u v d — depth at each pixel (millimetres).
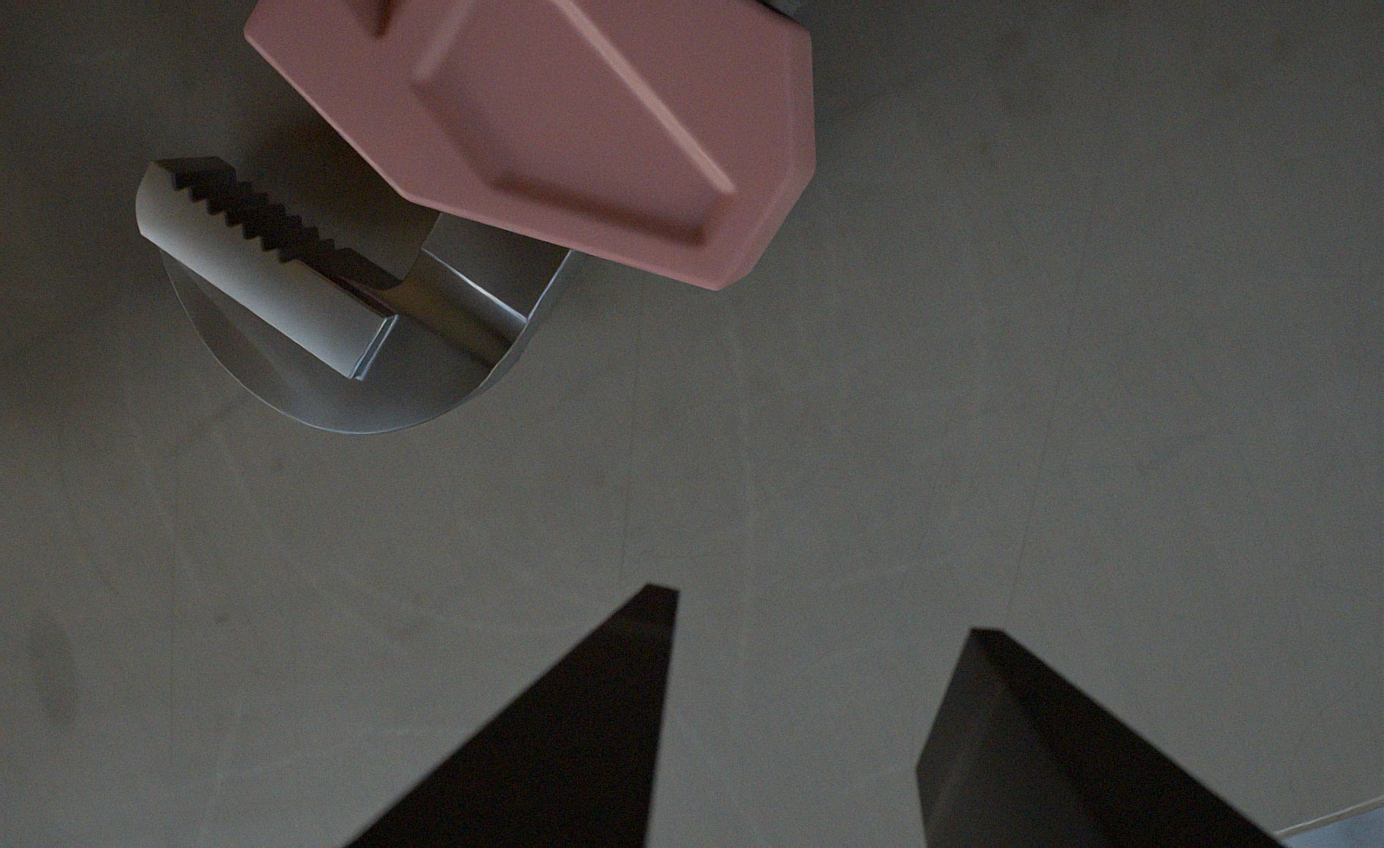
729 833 248
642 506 238
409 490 240
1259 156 220
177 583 247
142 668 250
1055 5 218
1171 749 240
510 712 67
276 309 213
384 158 207
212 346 220
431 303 215
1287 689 236
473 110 206
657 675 72
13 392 242
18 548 248
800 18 221
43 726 254
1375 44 216
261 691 250
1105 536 233
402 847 57
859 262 228
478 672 246
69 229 236
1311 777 239
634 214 205
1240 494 231
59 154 234
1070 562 235
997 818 77
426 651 246
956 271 227
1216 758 240
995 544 235
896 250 227
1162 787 70
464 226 211
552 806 61
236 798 254
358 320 212
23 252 237
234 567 245
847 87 223
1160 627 236
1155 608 235
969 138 223
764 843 248
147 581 247
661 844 250
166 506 244
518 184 206
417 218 231
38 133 233
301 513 243
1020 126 222
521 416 237
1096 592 235
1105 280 226
